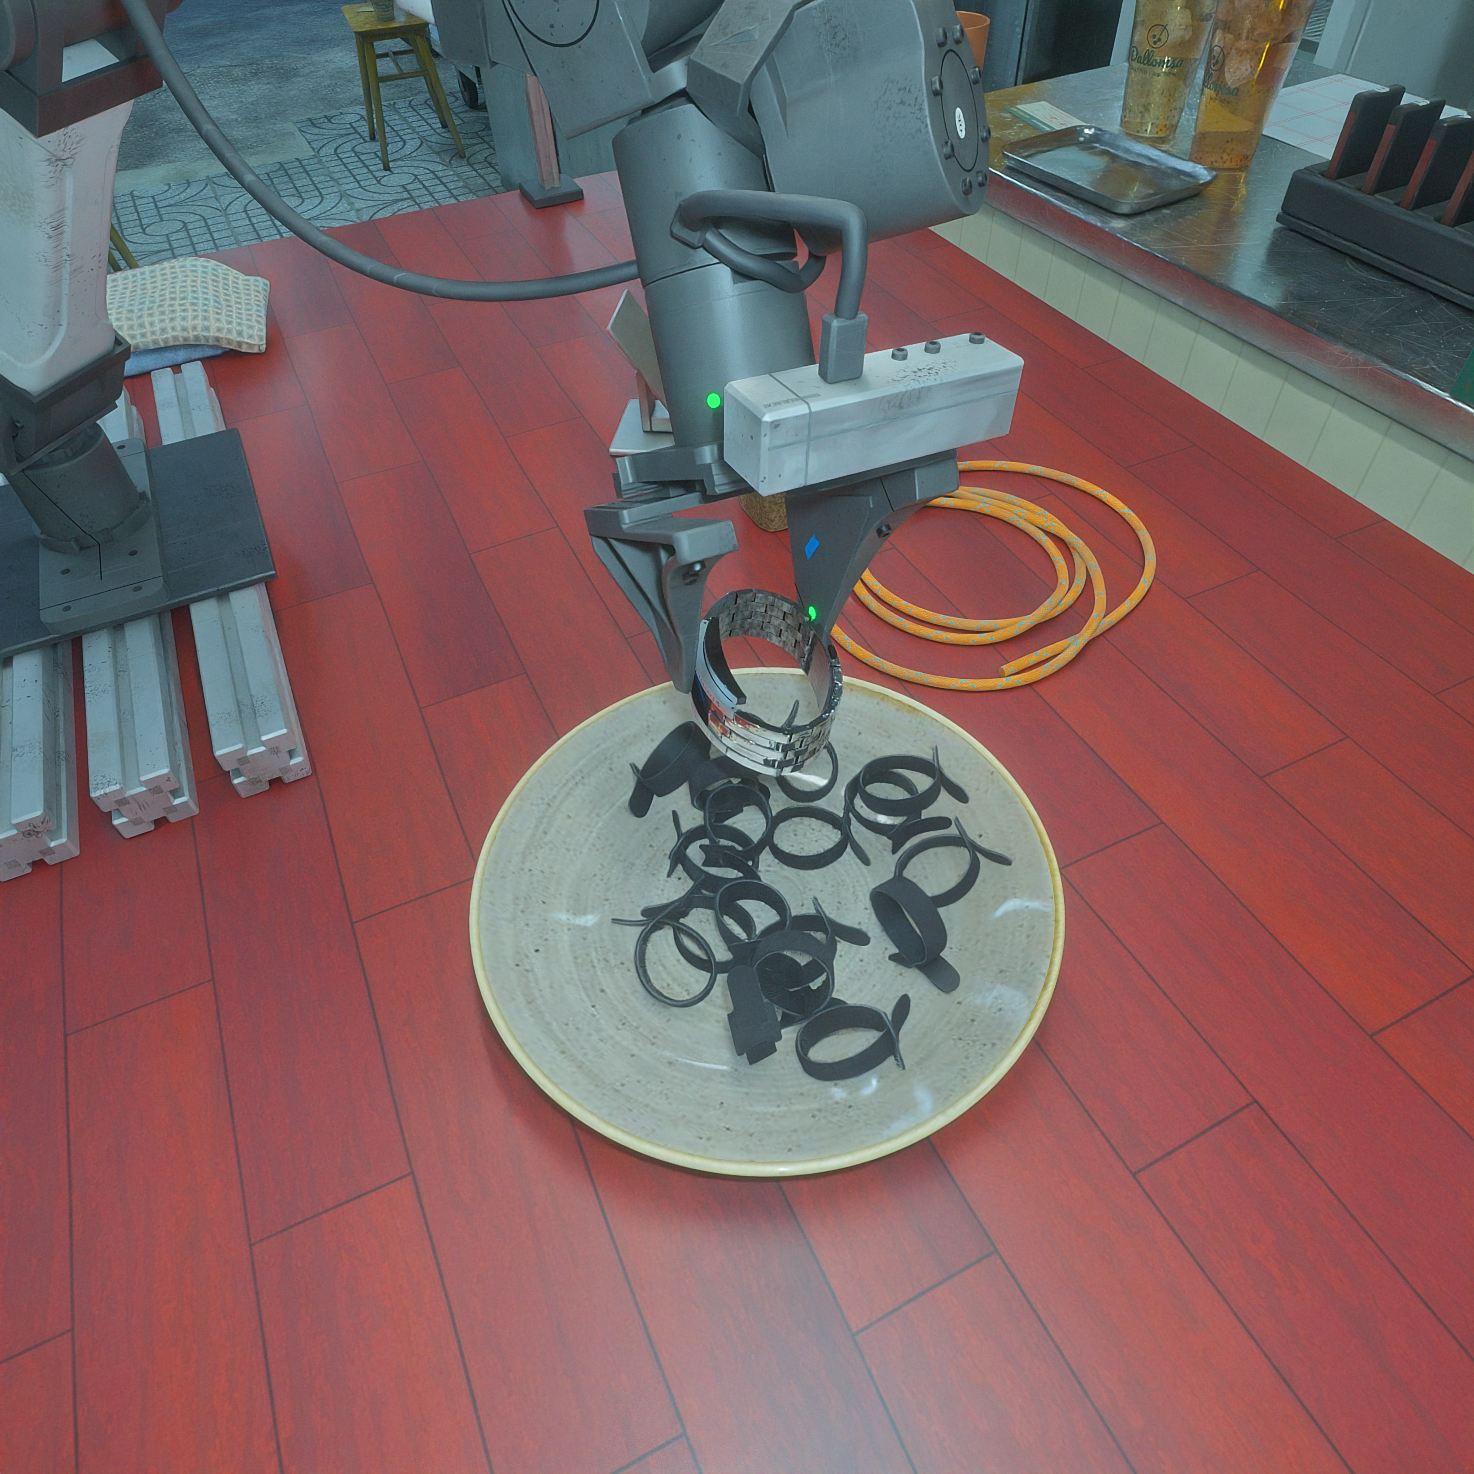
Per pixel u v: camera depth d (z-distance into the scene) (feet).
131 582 2.047
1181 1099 1.455
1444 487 2.483
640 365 2.465
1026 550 2.318
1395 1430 1.185
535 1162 1.424
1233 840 1.756
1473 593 2.169
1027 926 1.528
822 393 0.919
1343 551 2.278
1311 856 1.729
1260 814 1.792
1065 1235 1.338
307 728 2.010
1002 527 2.379
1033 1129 1.433
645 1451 1.194
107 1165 1.441
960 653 2.095
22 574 2.130
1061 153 3.470
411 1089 1.502
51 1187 1.423
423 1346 1.275
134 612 2.029
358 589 2.300
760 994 1.377
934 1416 1.208
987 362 0.978
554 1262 1.336
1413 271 2.718
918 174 0.967
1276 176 3.295
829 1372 1.242
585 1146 1.437
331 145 12.795
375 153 12.542
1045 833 1.614
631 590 1.378
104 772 1.771
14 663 1.971
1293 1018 1.533
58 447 2.014
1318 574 2.228
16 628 2.012
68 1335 1.297
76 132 1.419
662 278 1.134
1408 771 1.847
